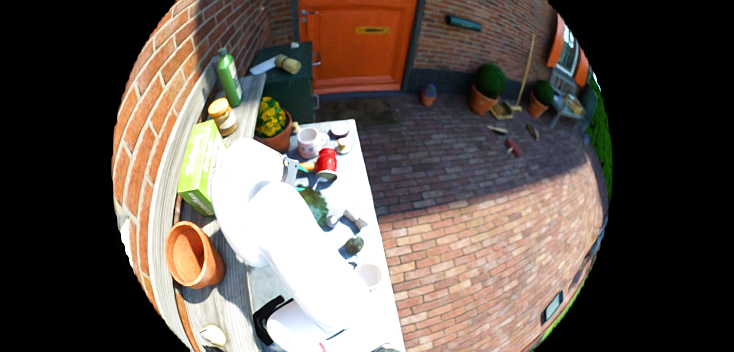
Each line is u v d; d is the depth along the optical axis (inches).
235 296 13.66
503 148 88.95
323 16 67.51
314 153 36.71
